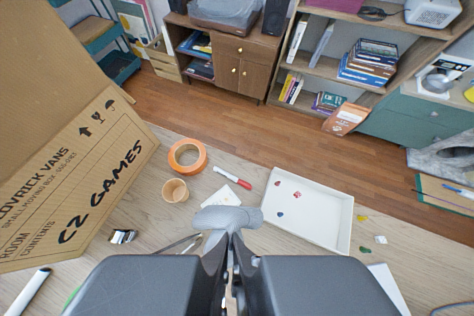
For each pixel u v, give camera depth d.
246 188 0.434
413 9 0.733
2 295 0.344
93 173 0.327
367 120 1.177
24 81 0.192
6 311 0.332
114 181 0.386
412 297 0.339
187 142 0.467
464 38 0.771
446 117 0.950
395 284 0.337
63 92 0.231
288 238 0.389
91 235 0.381
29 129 0.212
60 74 0.220
